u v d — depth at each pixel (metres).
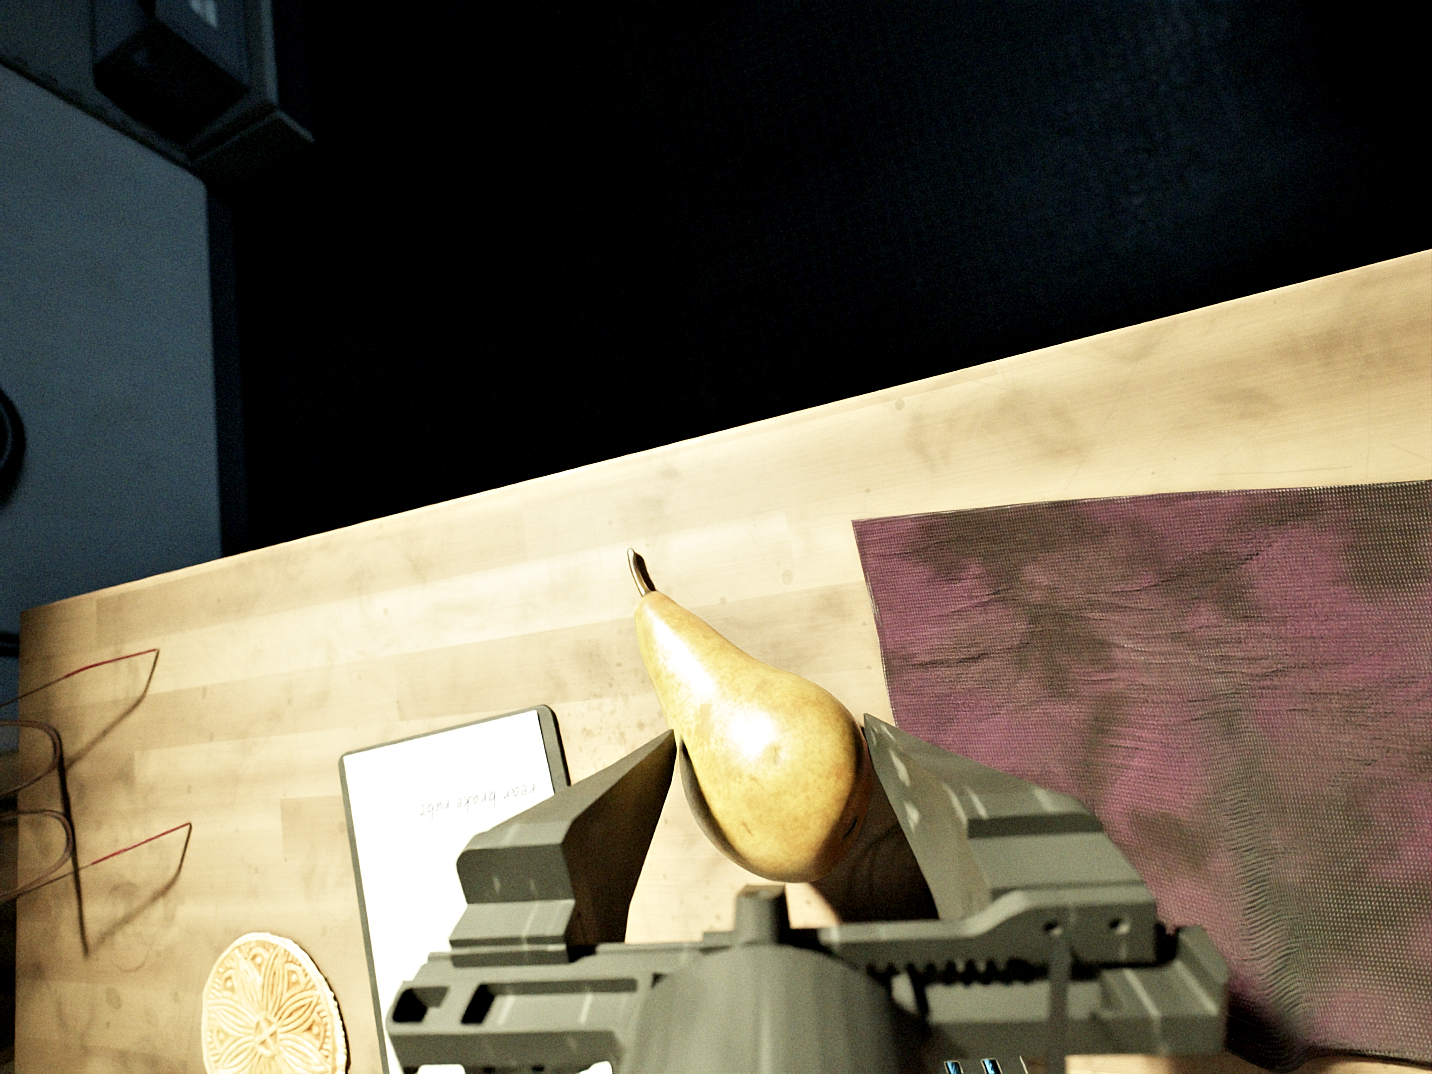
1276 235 0.921
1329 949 0.168
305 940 0.298
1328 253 0.897
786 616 0.231
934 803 0.120
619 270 1.318
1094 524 0.197
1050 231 1.030
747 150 1.239
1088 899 0.089
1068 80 1.042
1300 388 0.184
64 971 0.359
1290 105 0.930
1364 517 0.174
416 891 0.273
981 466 0.212
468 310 1.454
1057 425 0.205
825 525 0.229
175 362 1.548
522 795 0.259
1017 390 0.211
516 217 1.429
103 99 1.482
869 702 0.218
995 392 0.213
